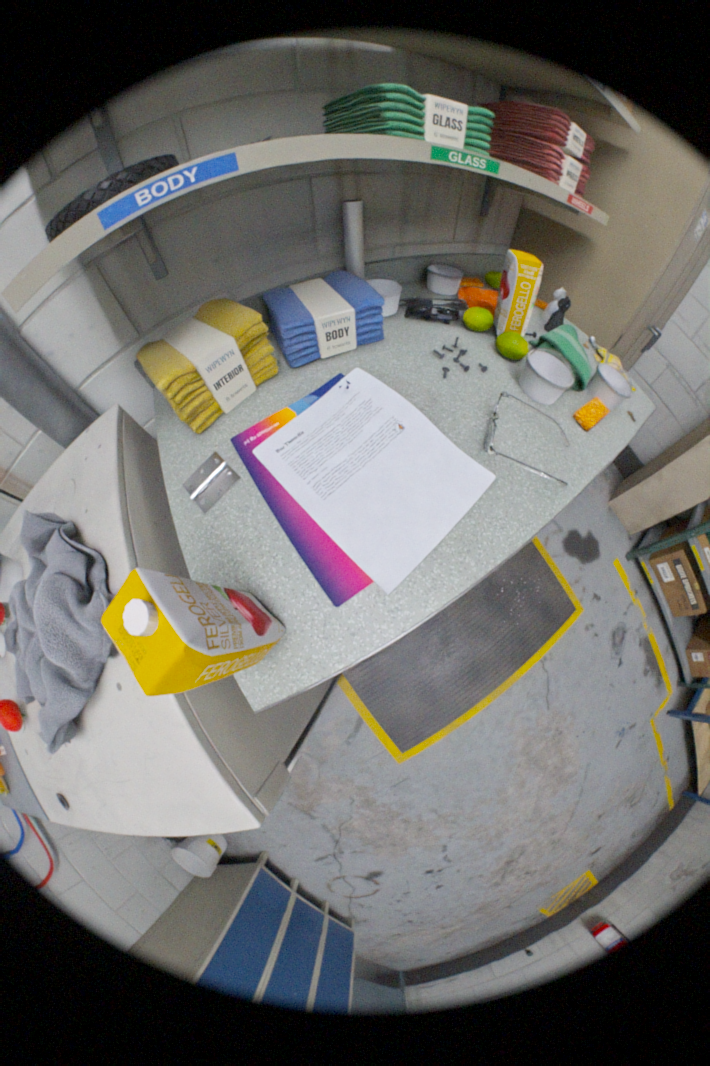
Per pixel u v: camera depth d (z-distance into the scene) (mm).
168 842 497
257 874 490
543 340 435
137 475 345
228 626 169
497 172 139
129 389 422
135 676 109
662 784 566
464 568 320
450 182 299
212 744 199
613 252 282
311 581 317
